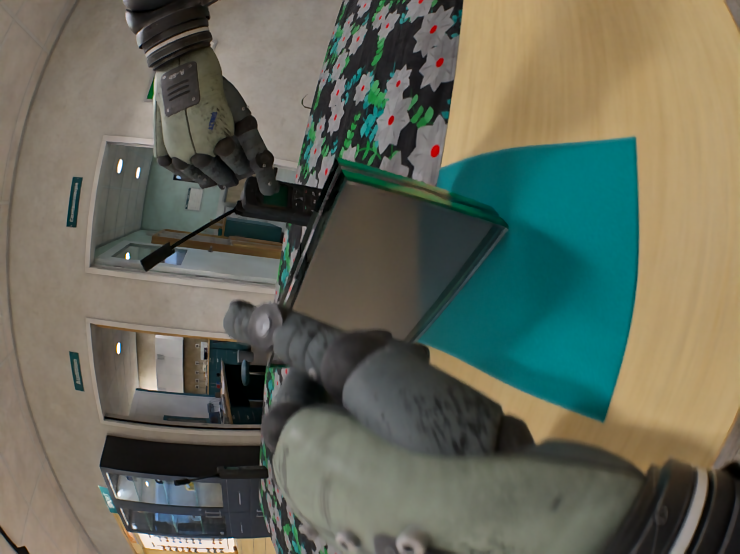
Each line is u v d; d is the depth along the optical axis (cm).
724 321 7.1
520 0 17.5
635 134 11.5
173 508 191.1
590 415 12.9
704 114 7.3
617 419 11.4
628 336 11.9
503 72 20.1
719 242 7.6
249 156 24.5
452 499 5.2
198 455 222.4
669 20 7.1
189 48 18.1
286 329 10.1
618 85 11.9
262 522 231.9
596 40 12.5
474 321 21.7
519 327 18.3
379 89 38.6
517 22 18.2
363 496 5.9
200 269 227.1
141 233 490.7
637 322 11.5
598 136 13.7
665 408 9.2
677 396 8.7
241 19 179.4
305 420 7.9
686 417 8.0
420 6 31.0
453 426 6.3
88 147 155.4
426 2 29.8
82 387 181.1
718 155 7.1
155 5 14.7
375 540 5.6
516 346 18.2
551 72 16.2
